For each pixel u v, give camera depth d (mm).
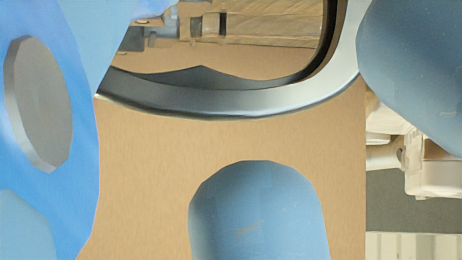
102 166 399
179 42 413
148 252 400
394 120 572
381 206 1212
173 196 405
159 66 410
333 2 163
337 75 154
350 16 155
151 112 145
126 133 403
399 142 818
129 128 404
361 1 156
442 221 1059
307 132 421
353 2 155
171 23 338
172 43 352
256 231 126
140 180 402
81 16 56
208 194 131
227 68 416
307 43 417
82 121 52
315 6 344
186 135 409
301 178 133
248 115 149
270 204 127
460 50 97
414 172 533
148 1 74
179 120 409
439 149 494
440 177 492
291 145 419
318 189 419
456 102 97
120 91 143
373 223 1232
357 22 155
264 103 150
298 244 127
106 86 142
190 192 407
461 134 98
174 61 411
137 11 74
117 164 401
